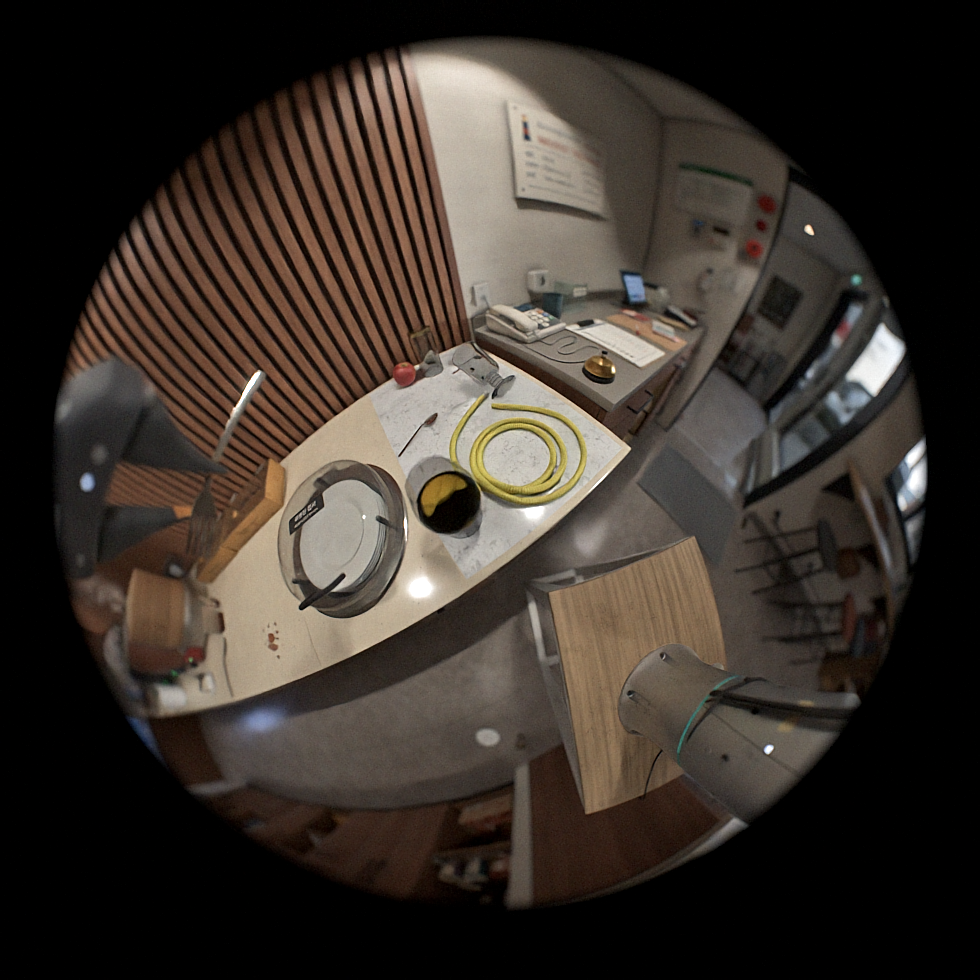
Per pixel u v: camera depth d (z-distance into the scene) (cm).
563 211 35.4
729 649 48.6
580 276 63.0
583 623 22.0
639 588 22.8
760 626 44.9
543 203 31.6
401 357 54.9
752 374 144.0
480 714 63.8
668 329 54.9
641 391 48.0
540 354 47.2
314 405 46.4
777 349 87.6
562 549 106.8
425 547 30.5
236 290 13.5
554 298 52.6
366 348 46.0
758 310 84.3
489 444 38.8
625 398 38.3
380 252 29.3
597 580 24.7
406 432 43.6
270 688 14.9
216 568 27.0
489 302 55.3
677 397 112.2
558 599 24.4
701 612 17.9
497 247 41.1
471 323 59.5
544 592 28.6
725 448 119.2
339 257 24.2
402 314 46.0
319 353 38.0
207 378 19.1
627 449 34.8
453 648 85.5
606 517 111.8
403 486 36.7
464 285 47.4
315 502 26.7
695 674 9.7
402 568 29.0
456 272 42.6
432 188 20.0
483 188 23.8
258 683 14.6
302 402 43.1
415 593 26.8
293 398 40.4
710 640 15.0
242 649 18.3
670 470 118.8
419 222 26.7
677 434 134.1
